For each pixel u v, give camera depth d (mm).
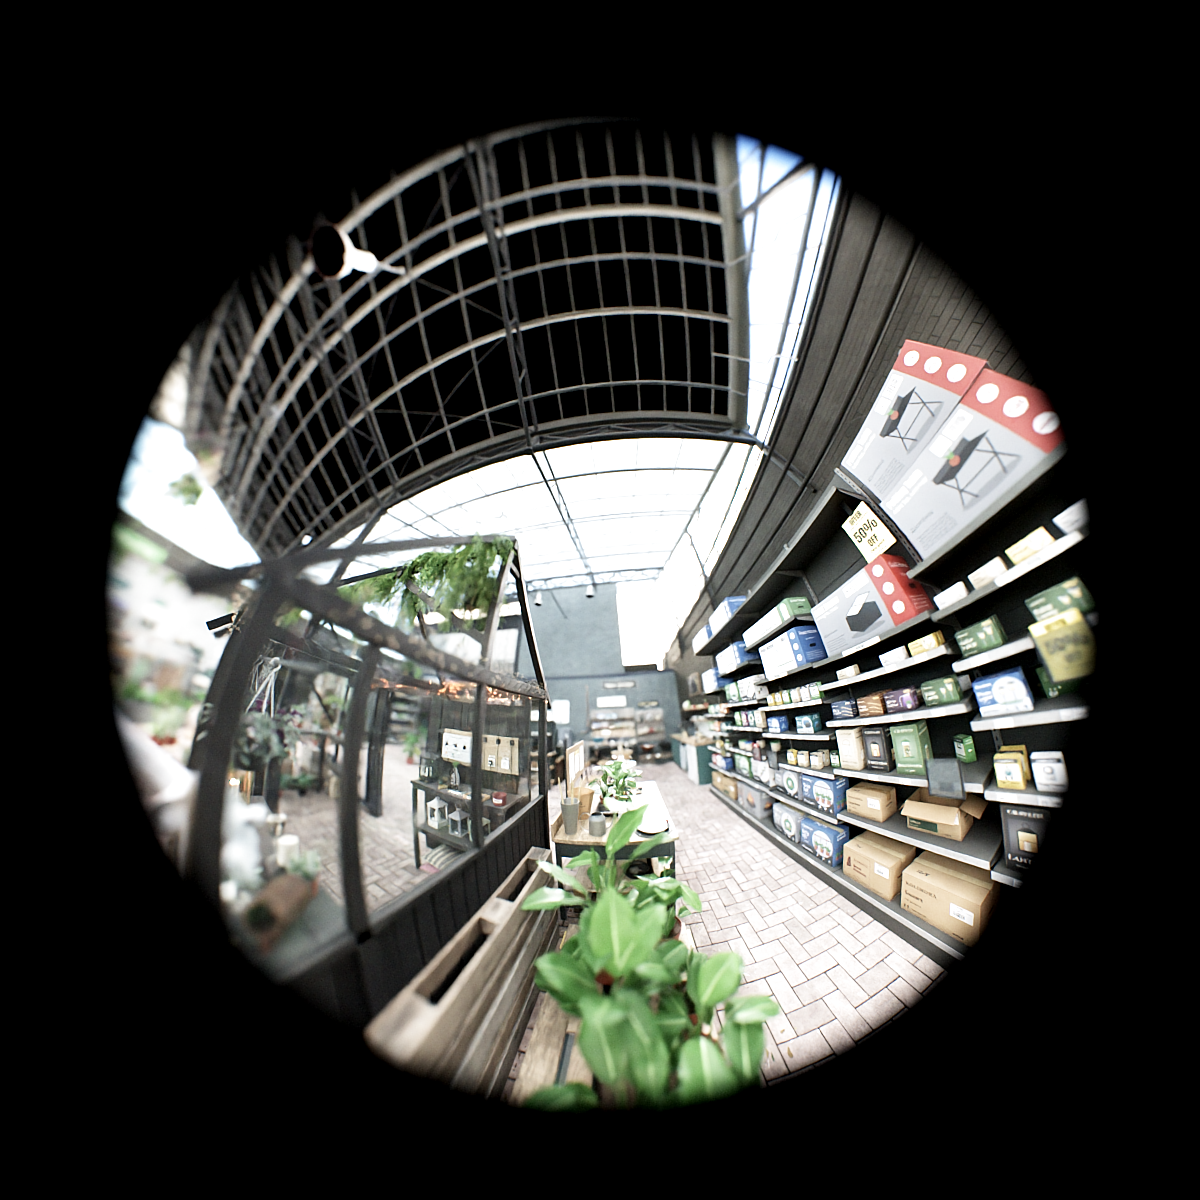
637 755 5874
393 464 2229
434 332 1020
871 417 380
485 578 1267
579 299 1044
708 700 4427
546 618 9389
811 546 1307
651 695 7308
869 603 720
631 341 1472
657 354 1579
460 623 1241
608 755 6481
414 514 3339
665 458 2965
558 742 6316
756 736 2408
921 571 396
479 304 904
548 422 2239
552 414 2172
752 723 2102
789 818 1097
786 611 1547
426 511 3378
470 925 263
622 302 1079
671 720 6812
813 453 1174
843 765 779
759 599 2145
